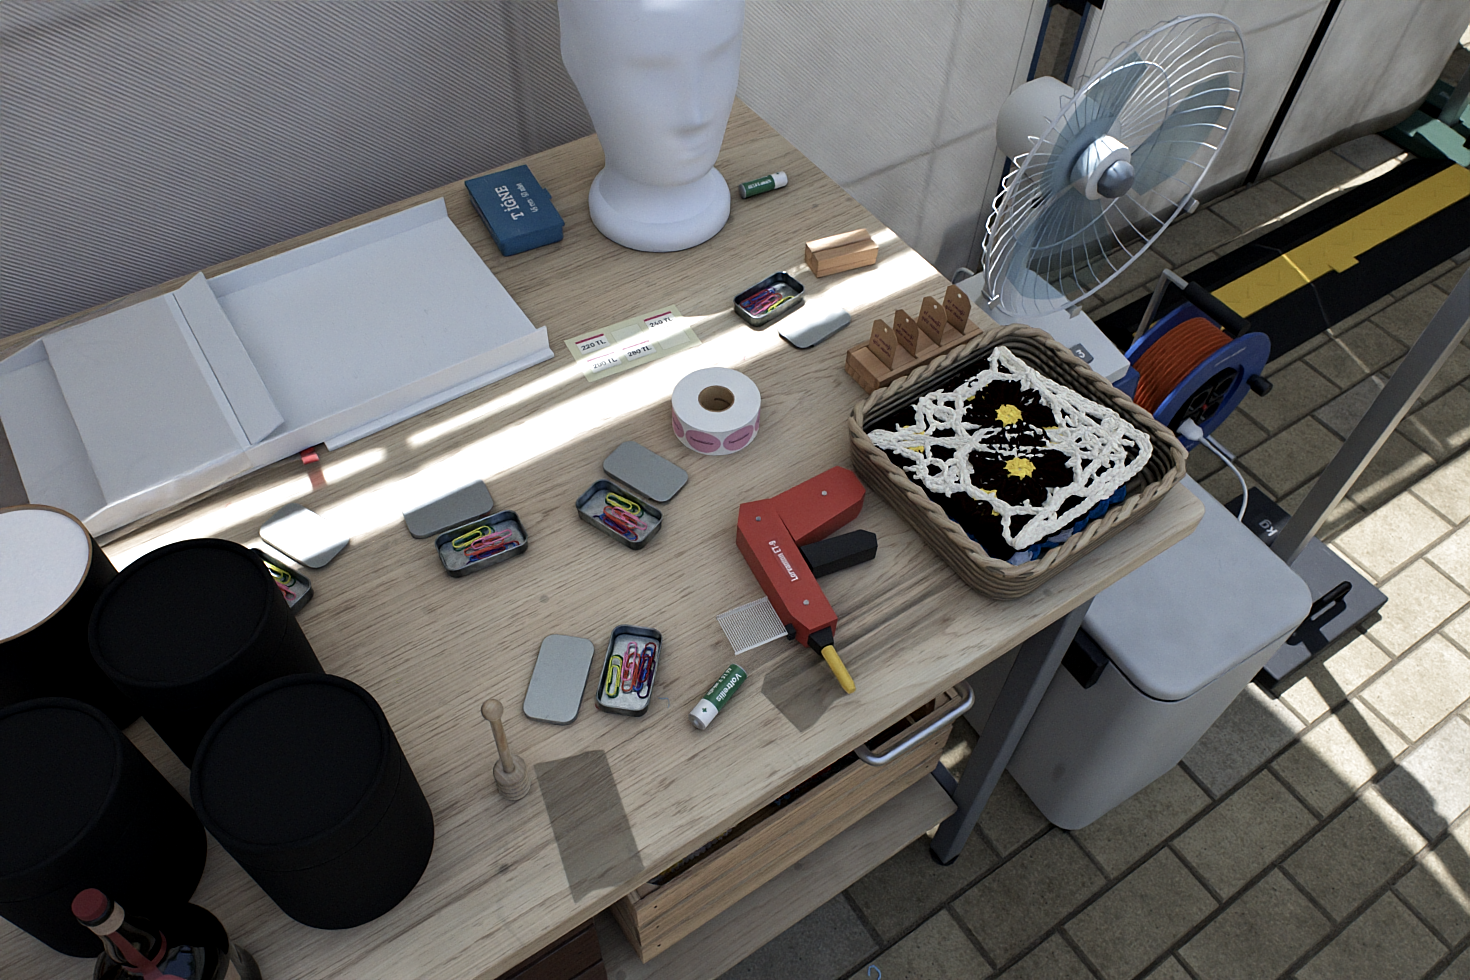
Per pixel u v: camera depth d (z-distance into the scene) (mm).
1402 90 2238
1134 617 1180
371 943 631
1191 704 1189
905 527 826
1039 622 785
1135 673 1142
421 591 779
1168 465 831
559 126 1184
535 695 726
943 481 806
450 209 1044
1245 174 2153
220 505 821
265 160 1019
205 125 966
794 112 1371
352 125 1045
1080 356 1316
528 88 1130
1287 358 2028
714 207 1020
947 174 1640
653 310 966
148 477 800
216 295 946
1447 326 1254
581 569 795
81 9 852
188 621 620
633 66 857
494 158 1164
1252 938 1380
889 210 1619
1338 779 1516
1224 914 1397
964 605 785
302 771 567
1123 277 2155
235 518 814
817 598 757
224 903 643
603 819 680
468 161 1148
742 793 693
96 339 885
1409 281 2169
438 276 974
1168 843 1458
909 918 1384
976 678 1457
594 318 957
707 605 779
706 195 1021
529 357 919
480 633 760
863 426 852
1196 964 1359
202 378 862
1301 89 2035
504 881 655
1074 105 1100
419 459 854
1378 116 2270
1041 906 1398
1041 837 1454
